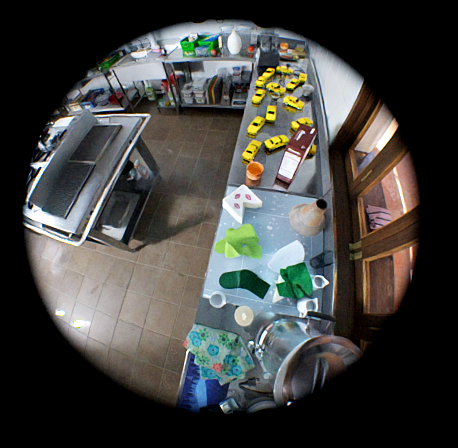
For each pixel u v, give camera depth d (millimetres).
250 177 1058
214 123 2653
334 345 394
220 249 923
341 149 1052
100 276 1803
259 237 938
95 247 1949
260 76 1607
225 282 855
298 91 1466
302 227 861
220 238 951
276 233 940
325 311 735
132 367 1421
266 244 920
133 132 1417
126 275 1793
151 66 2101
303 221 847
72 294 1733
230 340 727
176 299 1666
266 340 630
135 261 1850
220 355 714
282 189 1051
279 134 1242
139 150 1749
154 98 3054
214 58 1883
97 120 1512
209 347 724
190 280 1732
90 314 1639
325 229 910
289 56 1742
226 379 677
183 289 1701
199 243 1883
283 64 1709
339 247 825
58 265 1884
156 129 2707
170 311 1624
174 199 2135
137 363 1437
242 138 1249
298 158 859
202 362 708
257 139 1235
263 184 1075
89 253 1924
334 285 721
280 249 839
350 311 703
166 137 2606
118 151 1300
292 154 862
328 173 972
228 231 958
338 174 999
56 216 1087
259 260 888
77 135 1348
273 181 1079
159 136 2629
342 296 733
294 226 887
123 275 1795
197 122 2694
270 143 1151
